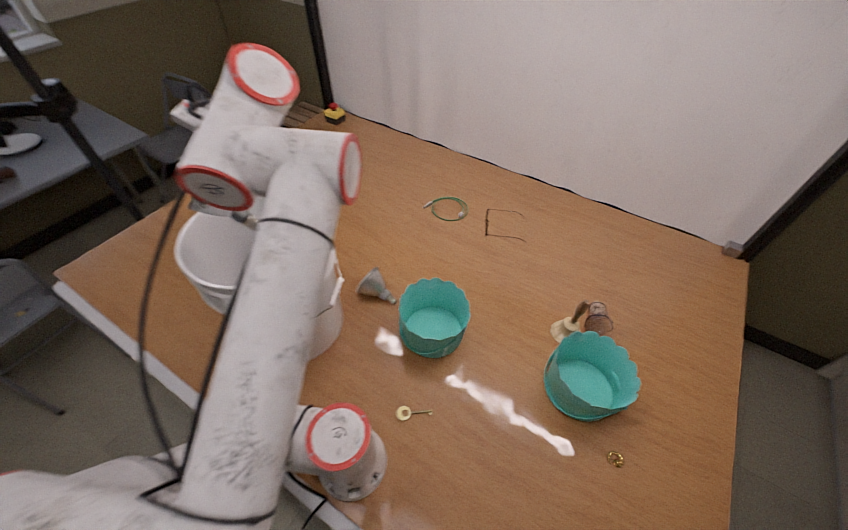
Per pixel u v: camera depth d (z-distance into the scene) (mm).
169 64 2603
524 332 1044
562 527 753
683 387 946
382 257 1218
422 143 1660
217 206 440
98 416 1755
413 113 1622
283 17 2431
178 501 289
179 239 751
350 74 1669
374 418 886
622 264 1212
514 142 1445
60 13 2055
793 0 840
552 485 801
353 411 688
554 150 1383
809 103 933
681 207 1272
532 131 1381
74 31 2132
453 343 944
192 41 2661
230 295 702
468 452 841
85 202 2538
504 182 1485
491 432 869
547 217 1355
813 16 842
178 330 1033
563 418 892
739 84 982
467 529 749
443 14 1283
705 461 836
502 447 849
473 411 900
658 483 806
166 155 2351
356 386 936
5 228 2250
